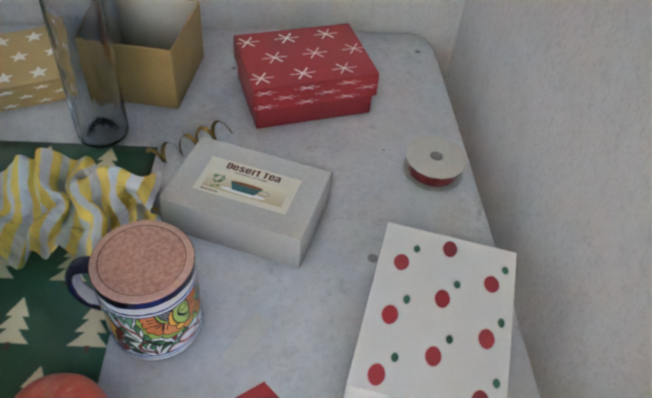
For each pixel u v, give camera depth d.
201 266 0.606
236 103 0.780
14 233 0.592
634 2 0.480
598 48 0.537
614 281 0.513
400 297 0.536
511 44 0.737
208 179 0.623
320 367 0.543
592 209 0.550
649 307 0.463
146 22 0.812
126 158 0.698
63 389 0.433
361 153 0.735
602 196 0.533
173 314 0.493
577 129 0.577
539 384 0.656
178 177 0.622
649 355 0.462
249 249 0.615
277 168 0.642
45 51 0.772
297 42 0.773
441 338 0.512
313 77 0.725
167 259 0.494
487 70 0.820
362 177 0.708
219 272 0.603
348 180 0.703
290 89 0.716
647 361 0.464
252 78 0.715
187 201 0.601
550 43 0.632
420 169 0.691
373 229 0.656
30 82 0.727
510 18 0.739
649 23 0.461
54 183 0.636
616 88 0.509
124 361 0.531
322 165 0.716
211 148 0.655
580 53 0.570
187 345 0.540
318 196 0.620
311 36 0.784
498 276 0.560
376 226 0.659
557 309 0.617
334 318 0.578
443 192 0.702
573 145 0.585
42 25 0.868
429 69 0.865
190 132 0.736
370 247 0.639
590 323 0.551
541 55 0.654
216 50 0.855
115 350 0.537
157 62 0.714
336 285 0.603
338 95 0.746
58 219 0.606
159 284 0.477
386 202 0.684
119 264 0.487
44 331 0.543
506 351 0.508
